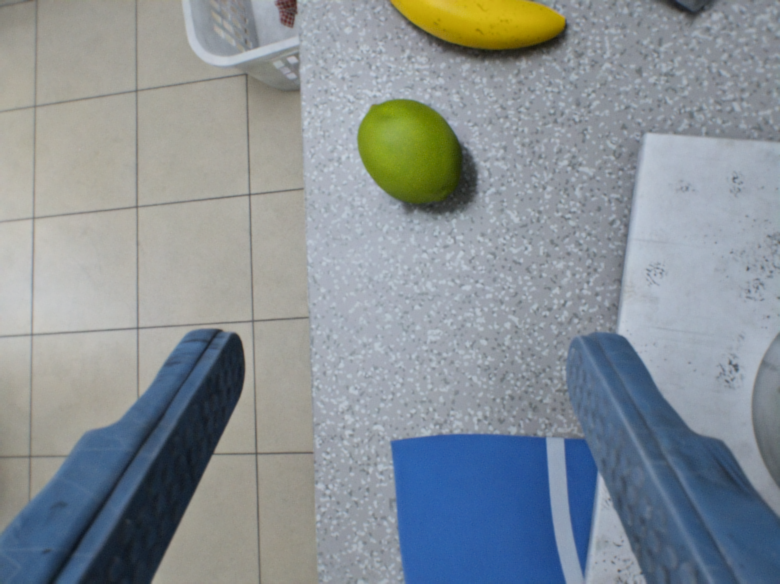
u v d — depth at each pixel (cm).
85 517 7.1
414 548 34.3
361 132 32.0
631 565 30.6
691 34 33.9
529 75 35.7
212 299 138.2
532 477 33.3
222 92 142.9
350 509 35.4
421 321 35.6
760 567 6.4
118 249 144.7
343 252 37.0
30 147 153.0
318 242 37.5
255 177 138.9
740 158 31.4
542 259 34.5
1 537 6.9
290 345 133.1
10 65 156.9
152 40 148.4
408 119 30.6
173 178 143.4
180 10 147.5
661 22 34.4
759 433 29.3
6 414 146.8
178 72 145.9
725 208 31.3
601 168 34.3
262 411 133.0
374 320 36.2
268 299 135.2
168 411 9.2
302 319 133.1
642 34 34.5
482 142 35.9
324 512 35.7
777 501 29.5
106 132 148.6
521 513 33.3
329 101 38.2
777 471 28.3
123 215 145.3
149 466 8.1
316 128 38.2
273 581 128.7
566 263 34.2
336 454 35.9
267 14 141.9
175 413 9.2
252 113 140.6
